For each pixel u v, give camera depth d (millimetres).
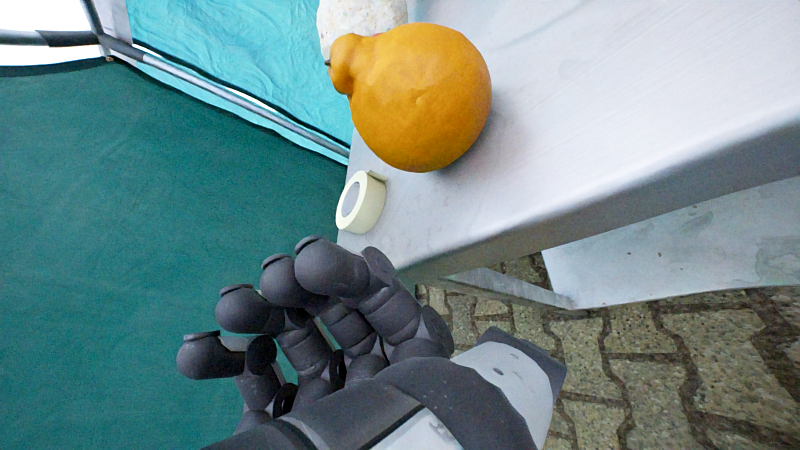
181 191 694
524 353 60
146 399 466
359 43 82
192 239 663
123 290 528
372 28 202
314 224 965
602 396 490
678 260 357
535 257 752
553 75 83
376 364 89
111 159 598
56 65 571
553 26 88
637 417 422
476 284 269
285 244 848
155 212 634
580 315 593
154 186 650
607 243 467
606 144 61
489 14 131
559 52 83
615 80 63
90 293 483
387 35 80
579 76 73
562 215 71
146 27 663
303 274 68
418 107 79
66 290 456
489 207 92
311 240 75
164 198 661
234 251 725
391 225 154
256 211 835
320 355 98
